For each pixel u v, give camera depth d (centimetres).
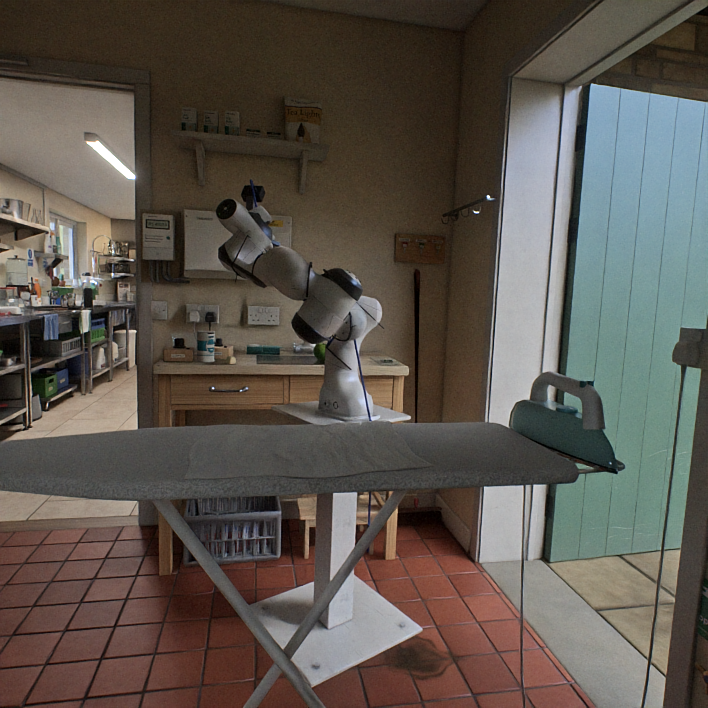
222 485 72.5
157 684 147.3
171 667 154.1
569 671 158.9
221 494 72.6
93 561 211.4
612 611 191.0
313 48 235.0
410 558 224.0
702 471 110.3
